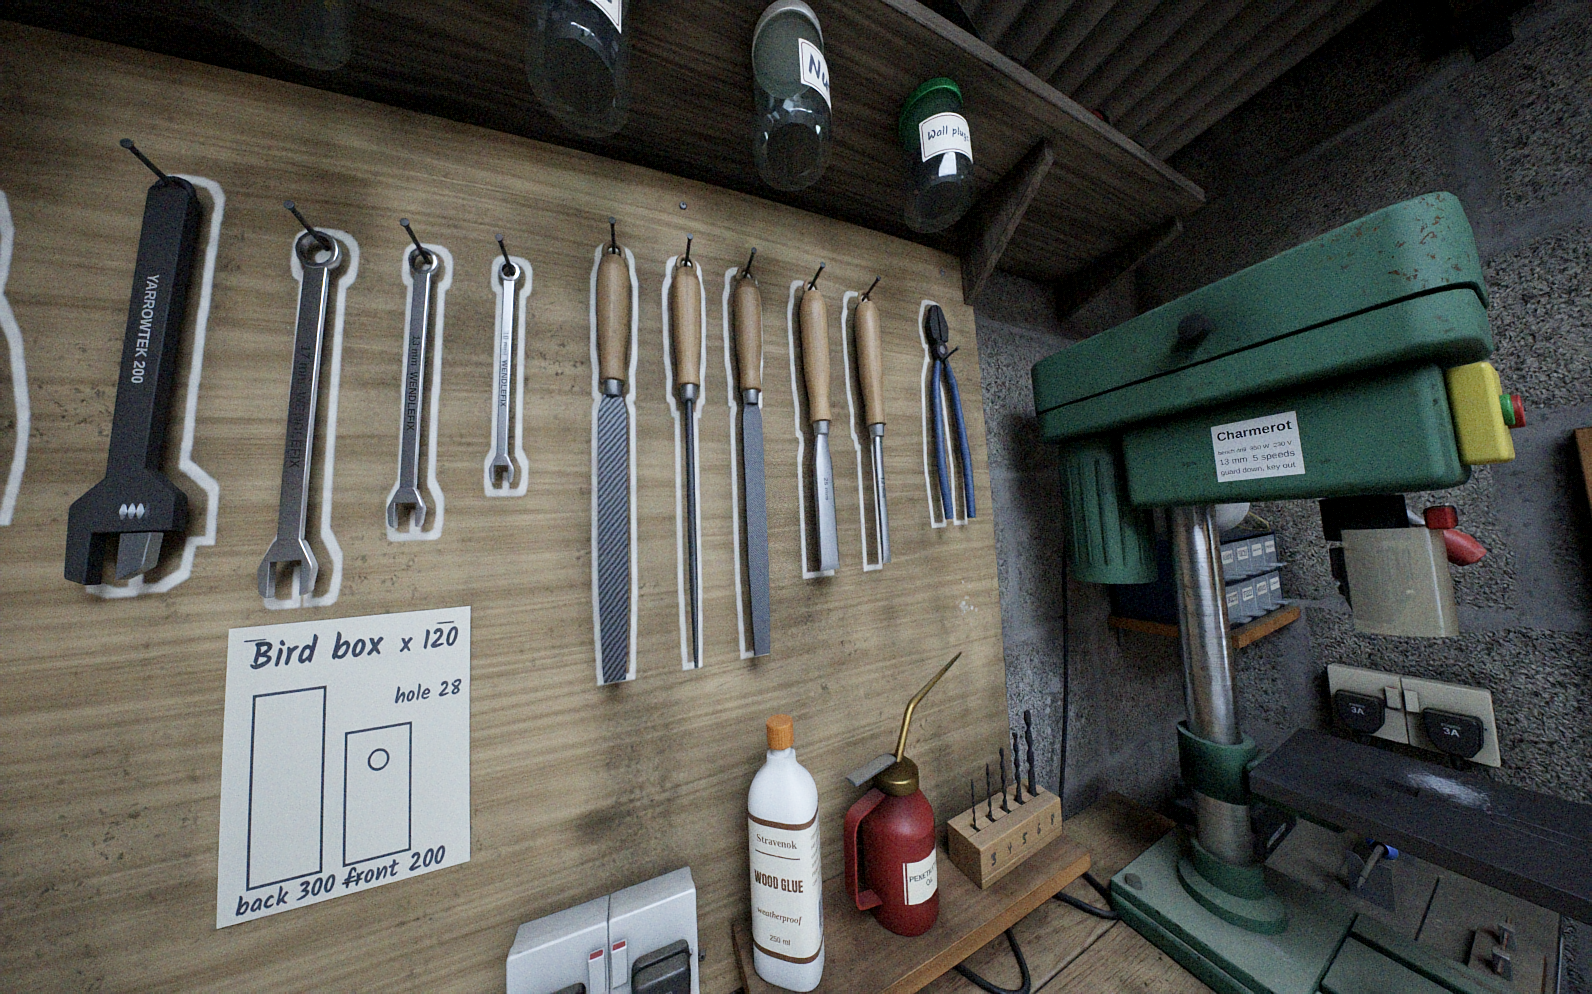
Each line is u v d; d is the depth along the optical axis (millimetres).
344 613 269
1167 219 564
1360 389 297
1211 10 565
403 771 271
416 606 285
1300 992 311
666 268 386
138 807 220
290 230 276
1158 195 518
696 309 361
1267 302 332
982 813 408
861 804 342
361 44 305
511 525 315
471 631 297
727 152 434
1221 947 354
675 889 314
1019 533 632
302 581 249
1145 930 401
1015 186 466
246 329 261
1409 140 531
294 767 249
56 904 202
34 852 201
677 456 372
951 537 496
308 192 282
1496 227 469
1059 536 672
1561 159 427
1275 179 663
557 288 346
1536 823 251
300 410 260
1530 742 450
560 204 353
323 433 273
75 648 216
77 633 217
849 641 425
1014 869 378
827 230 468
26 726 205
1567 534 430
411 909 266
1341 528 323
